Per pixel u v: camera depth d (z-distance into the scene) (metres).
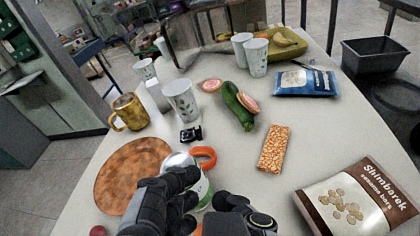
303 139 0.376
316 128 0.387
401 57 1.010
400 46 1.036
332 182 0.266
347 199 0.238
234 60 0.723
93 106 1.570
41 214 1.277
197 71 0.732
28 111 1.716
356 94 0.428
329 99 0.440
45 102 1.589
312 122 0.402
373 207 0.217
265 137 0.407
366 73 1.143
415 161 0.662
